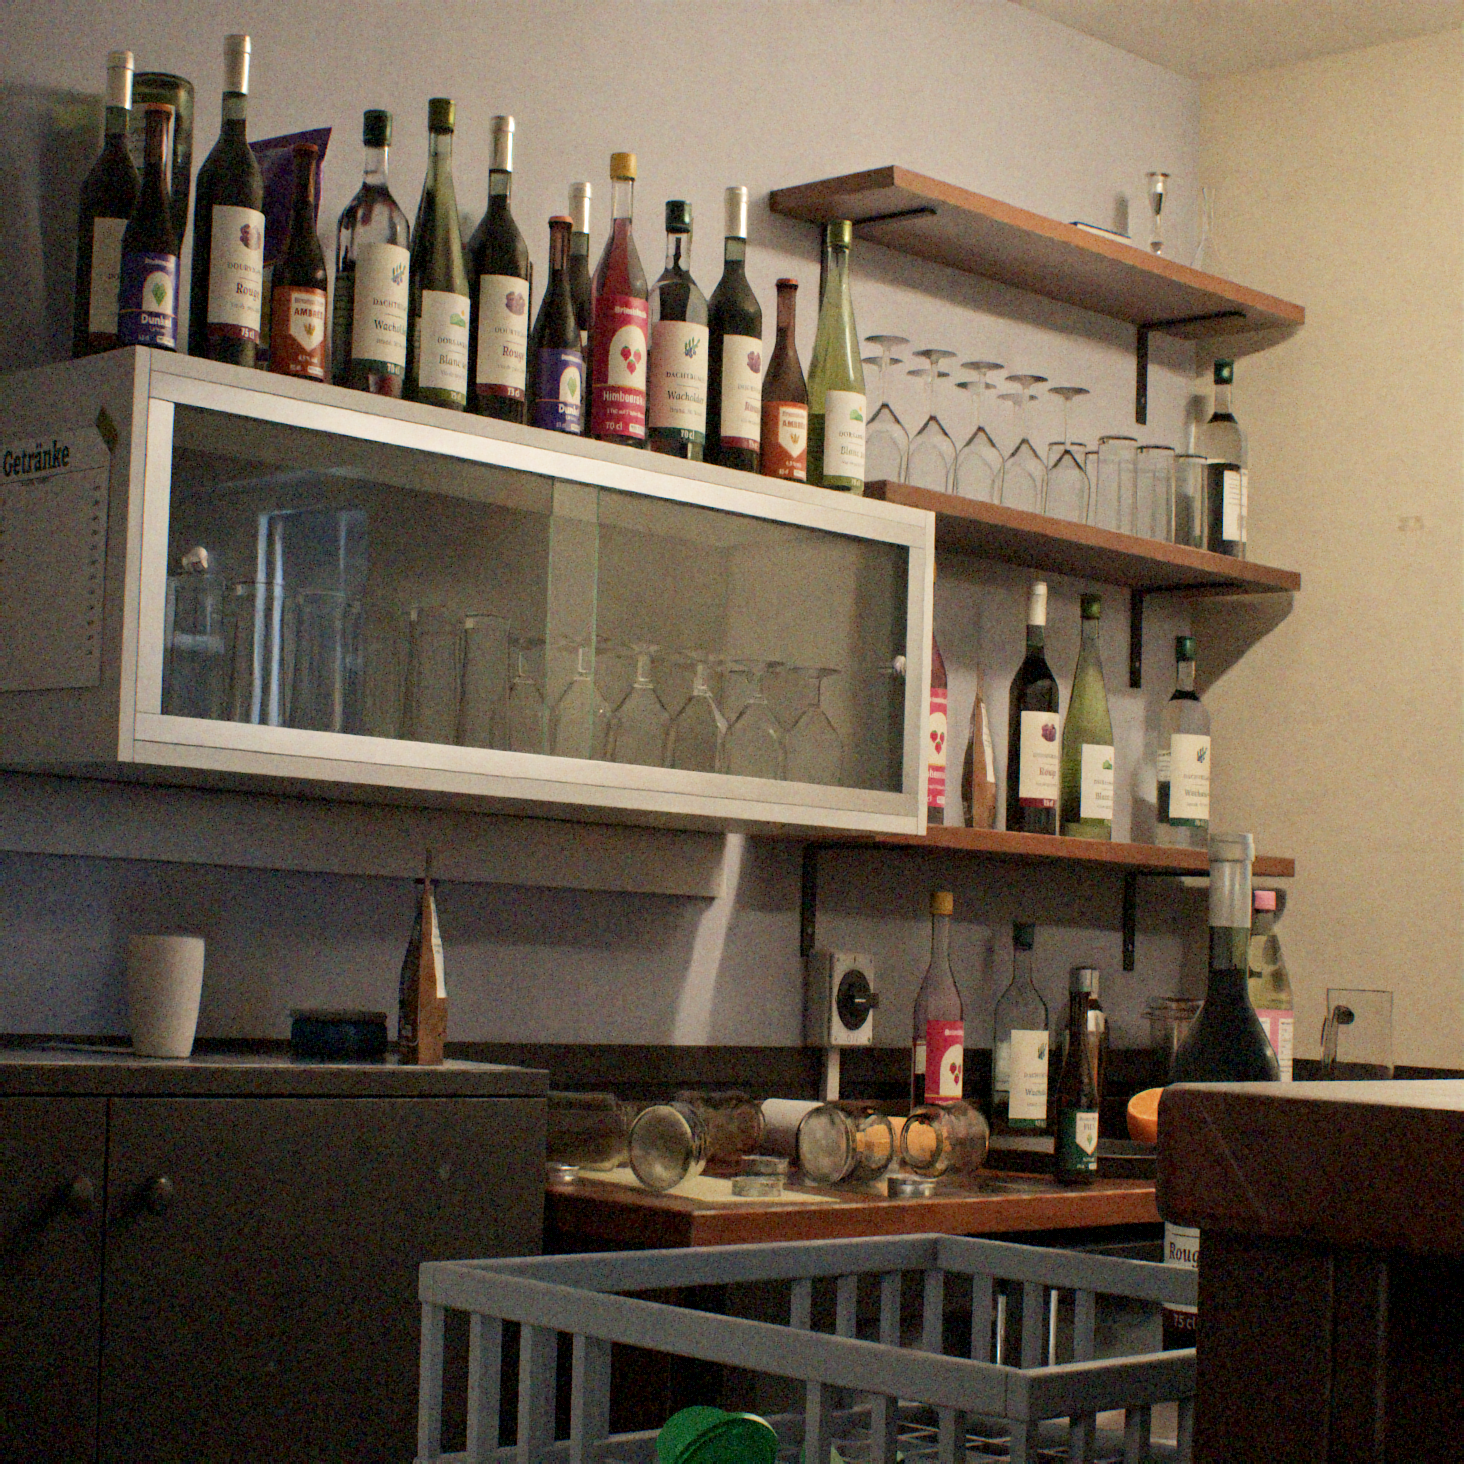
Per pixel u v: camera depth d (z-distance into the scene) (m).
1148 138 4.564
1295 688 4.468
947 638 4.197
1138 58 4.549
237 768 2.859
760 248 3.929
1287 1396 0.995
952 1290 3.322
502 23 3.603
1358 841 4.367
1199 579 4.358
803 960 3.973
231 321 2.940
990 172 4.281
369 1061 3.107
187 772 2.913
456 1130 3.085
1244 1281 1.011
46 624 2.869
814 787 3.453
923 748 3.595
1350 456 4.416
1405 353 4.352
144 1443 2.797
